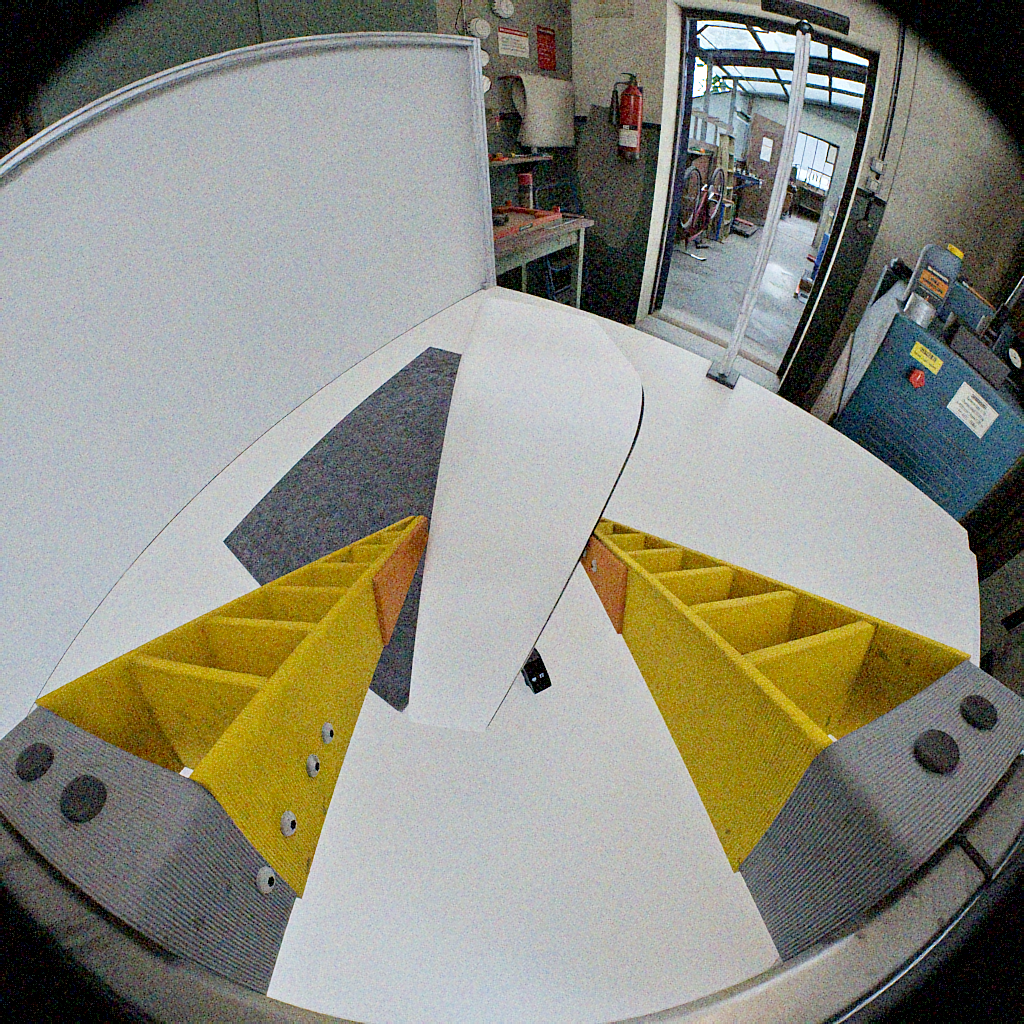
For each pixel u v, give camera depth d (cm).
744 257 330.0
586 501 7.5
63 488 32.6
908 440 63.1
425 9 37.1
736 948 17.9
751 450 55.4
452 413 6.5
